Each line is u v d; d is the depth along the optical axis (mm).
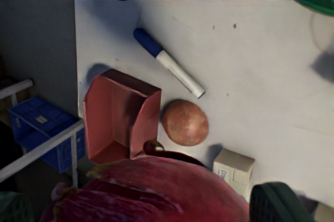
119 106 527
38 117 2028
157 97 451
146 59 446
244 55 355
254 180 436
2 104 2392
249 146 413
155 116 472
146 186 104
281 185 99
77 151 2122
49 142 1711
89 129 504
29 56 2042
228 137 426
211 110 421
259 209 100
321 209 381
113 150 560
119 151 559
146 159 129
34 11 1779
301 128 358
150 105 441
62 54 1822
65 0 1585
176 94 444
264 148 401
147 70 455
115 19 444
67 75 1896
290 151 381
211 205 109
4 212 92
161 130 501
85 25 487
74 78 1868
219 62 378
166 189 106
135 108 505
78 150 2130
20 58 2120
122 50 465
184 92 434
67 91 1982
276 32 323
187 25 380
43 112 2062
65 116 2076
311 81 326
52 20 1724
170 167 119
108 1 436
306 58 318
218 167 416
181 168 123
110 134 569
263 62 346
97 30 476
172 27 394
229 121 412
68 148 2014
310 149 364
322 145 353
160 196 103
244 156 422
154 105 453
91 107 485
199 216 104
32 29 1875
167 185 108
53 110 2109
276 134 380
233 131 416
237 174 403
